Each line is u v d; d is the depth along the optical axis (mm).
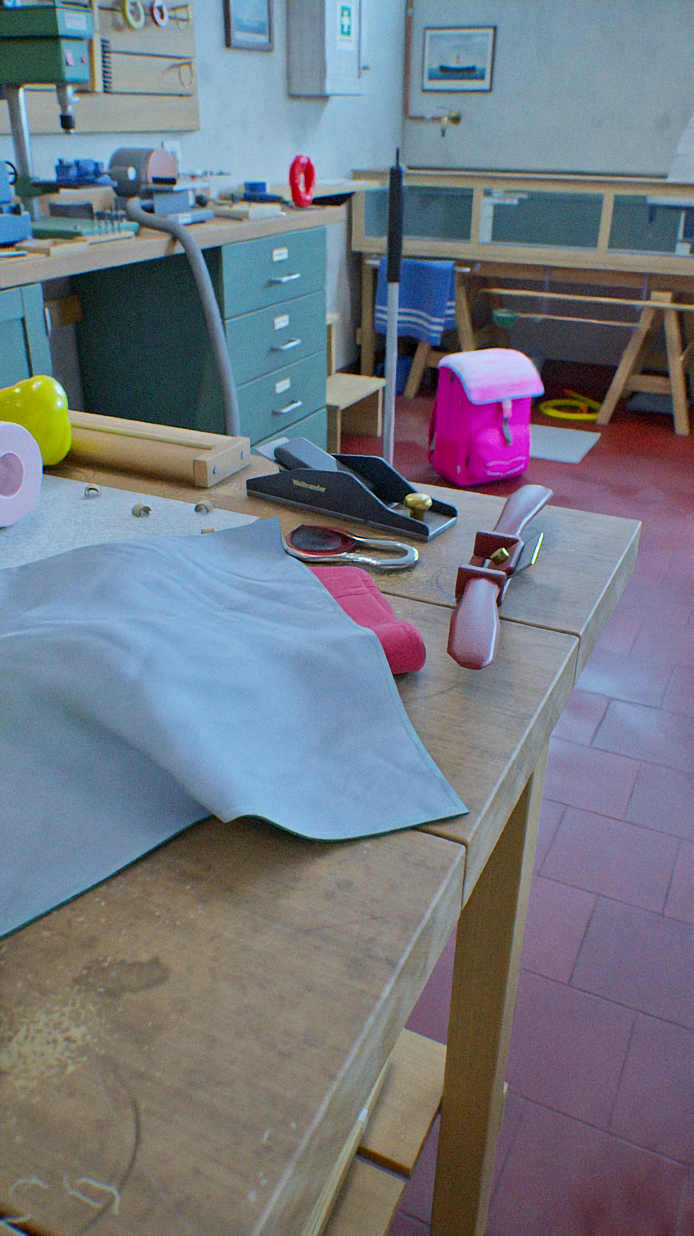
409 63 4143
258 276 2516
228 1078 281
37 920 335
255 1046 291
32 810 384
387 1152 892
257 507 687
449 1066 904
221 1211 247
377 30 3871
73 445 761
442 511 665
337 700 445
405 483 673
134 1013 301
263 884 352
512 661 497
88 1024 297
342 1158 866
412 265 3859
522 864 764
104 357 2631
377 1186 864
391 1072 967
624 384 3809
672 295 3585
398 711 443
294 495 682
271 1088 278
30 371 1851
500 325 3822
